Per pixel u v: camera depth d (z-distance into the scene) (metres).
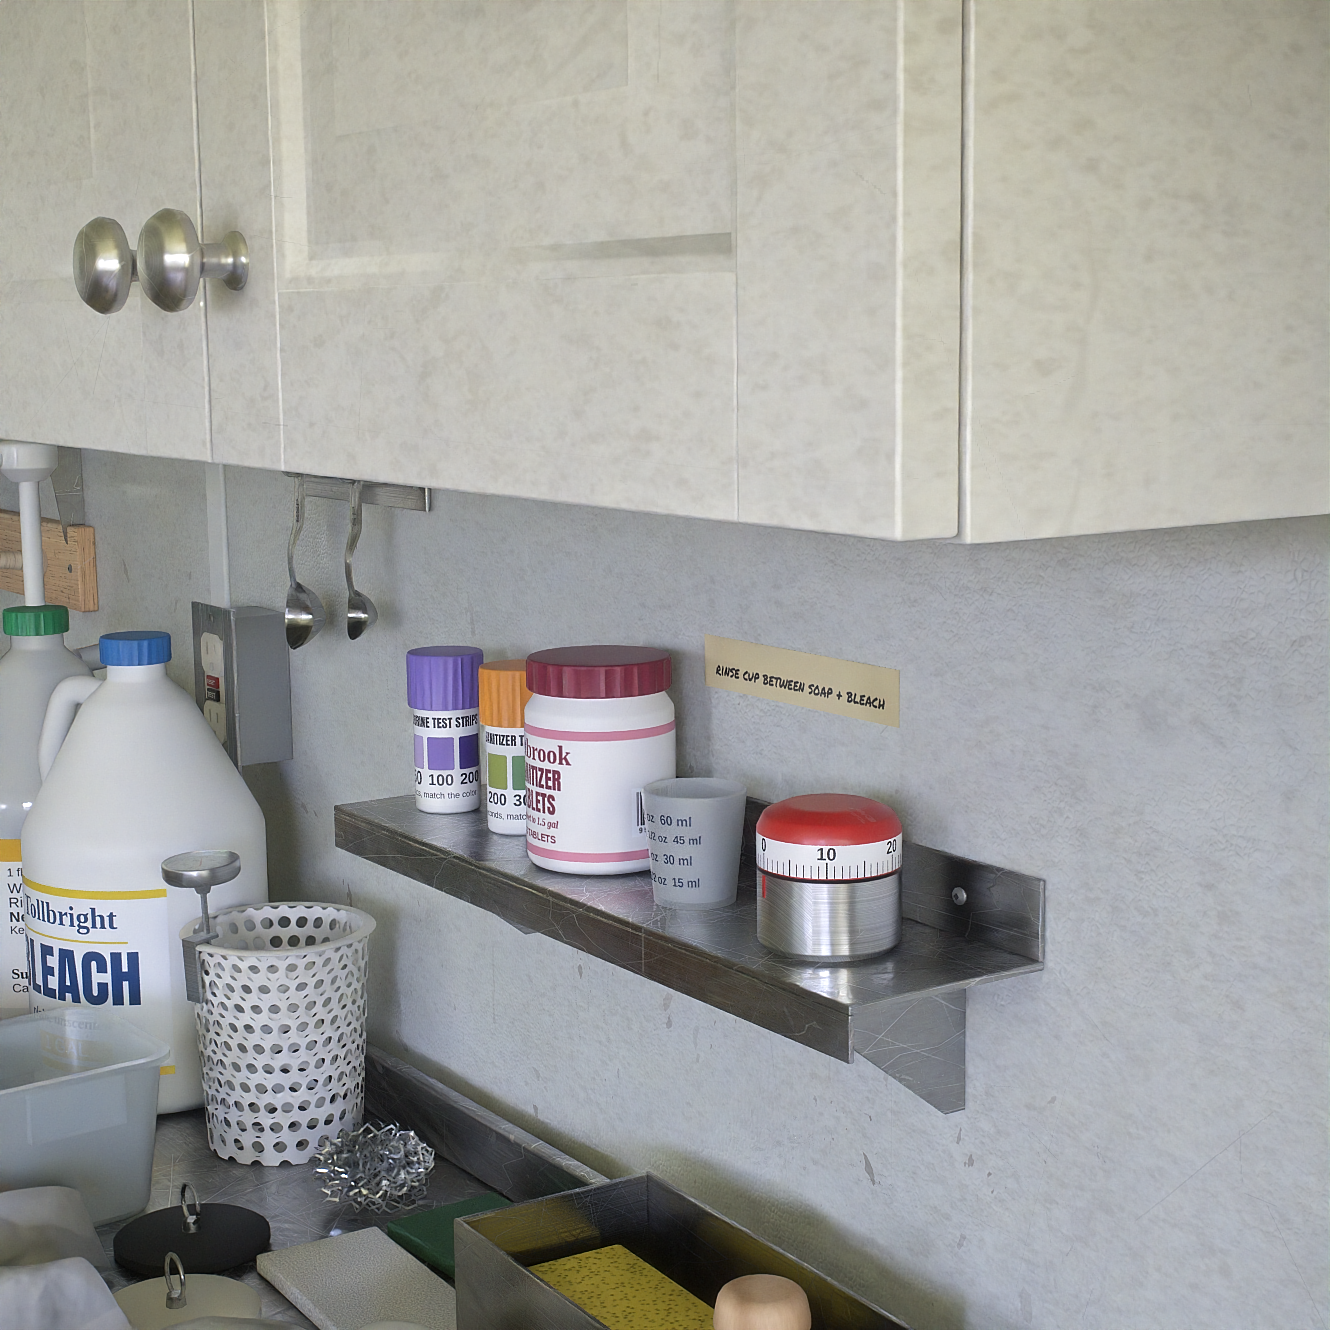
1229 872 0.839
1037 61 0.487
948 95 0.476
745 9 0.510
